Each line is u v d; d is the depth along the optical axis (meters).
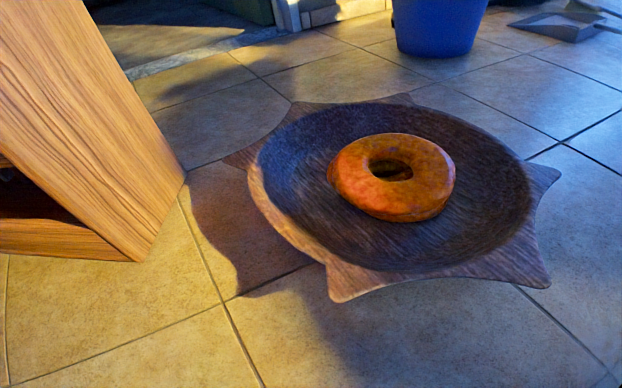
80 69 0.340
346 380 0.311
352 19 1.091
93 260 0.463
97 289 0.425
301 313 0.370
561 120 0.562
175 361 0.344
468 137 0.467
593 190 0.438
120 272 0.442
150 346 0.360
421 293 0.369
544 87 0.649
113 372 0.340
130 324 0.383
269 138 0.510
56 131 0.313
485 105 0.622
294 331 0.356
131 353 0.355
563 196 0.439
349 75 0.778
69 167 0.330
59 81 0.313
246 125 0.673
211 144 0.639
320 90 0.742
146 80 0.926
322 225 0.436
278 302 0.383
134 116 0.438
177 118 0.733
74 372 0.342
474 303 0.351
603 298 0.327
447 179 0.331
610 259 0.359
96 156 0.369
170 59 1.027
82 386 0.329
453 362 0.309
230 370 0.332
